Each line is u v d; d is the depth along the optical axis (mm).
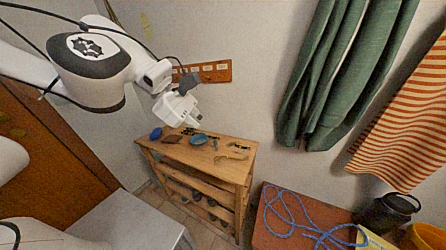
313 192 668
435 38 279
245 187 690
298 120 445
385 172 407
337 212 594
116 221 376
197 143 669
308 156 576
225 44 504
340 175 547
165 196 1219
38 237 196
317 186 636
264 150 686
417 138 329
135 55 251
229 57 522
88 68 185
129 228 356
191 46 582
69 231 360
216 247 839
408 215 403
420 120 313
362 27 270
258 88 529
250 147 613
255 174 828
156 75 234
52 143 693
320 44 320
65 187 771
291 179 697
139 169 1215
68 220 811
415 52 301
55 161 715
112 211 405
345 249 475
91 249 272
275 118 560
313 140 422
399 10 240
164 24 592
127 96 1001
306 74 402
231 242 857
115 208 414
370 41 260
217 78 582
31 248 186
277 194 699
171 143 686
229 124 714
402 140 351
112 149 975
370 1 253
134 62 248
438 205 431
